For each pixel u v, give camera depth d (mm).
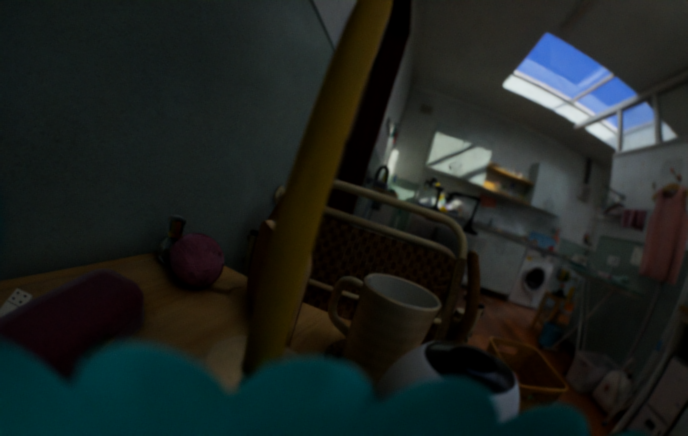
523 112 3081
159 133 266
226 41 307
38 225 122
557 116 2656
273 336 113
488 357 128
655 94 927
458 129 3414
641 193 1209
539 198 3193
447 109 3716
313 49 569
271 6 355
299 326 281
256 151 514
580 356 1102
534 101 2653
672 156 795
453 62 2704
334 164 111
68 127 137
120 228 243
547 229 3424
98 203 202
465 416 56
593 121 2105
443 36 2268
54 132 122
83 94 141
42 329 61
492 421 52
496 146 3584
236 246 554
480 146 3360
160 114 256
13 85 53
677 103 752
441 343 146
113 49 151
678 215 589
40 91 89
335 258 584
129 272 230
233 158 447
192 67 273
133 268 242
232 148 433
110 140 197
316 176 108
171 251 255
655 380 386
